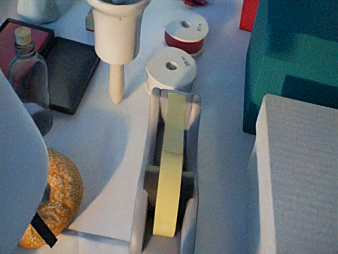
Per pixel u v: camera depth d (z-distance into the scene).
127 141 0.431
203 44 0.568
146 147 0.382
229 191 0.405
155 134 0.398
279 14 0.393
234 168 0.426
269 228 0.281
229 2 0.664
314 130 0.343
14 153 0.127
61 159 0.370
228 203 0.395
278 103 0.360
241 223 0.382
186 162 0.379
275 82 0.417
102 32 0.385
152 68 0.479
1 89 0.126
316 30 0.382
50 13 0.549
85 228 0.356
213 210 0.387
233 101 0.498
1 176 0.122
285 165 0.311
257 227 0.335
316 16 0.401
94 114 0.451
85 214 0.365
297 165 0.313
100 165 0.405
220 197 0.398
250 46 0.528
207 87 0.509
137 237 0.319
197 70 0.530
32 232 0.324
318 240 0.270
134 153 0.421
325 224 0.279
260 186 0.327
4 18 0.549
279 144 0.326
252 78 0.453
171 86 0.462
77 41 0.521
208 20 0.617
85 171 0.397
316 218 0.282
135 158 0.417
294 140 0.331
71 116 0.444
